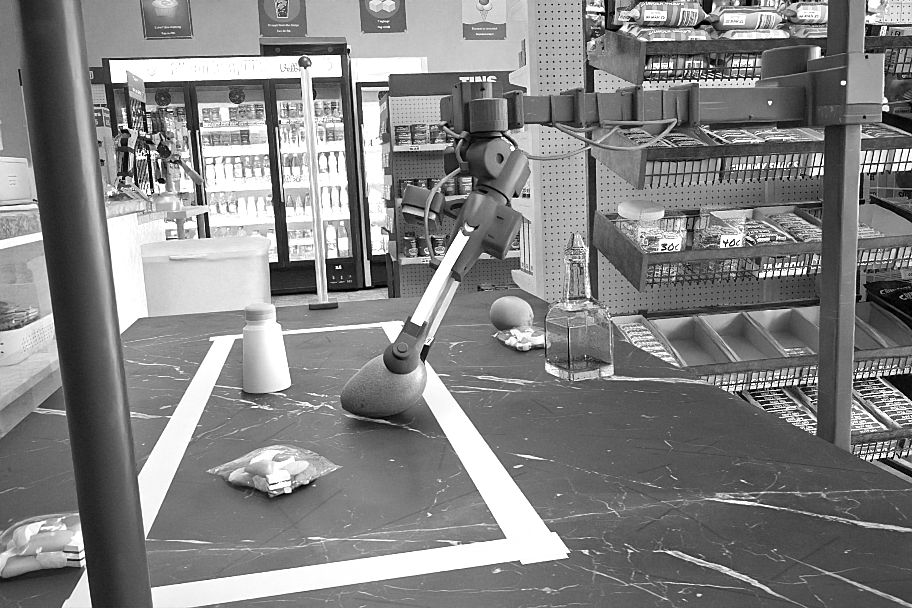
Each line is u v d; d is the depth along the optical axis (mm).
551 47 2936
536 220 3004
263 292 2350
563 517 614
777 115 1136
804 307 2398
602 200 3060
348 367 1127
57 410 979
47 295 1685
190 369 1161
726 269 2058
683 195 3116
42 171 227
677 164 1958
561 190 3026
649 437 782
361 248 7241
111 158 5272
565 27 2934
